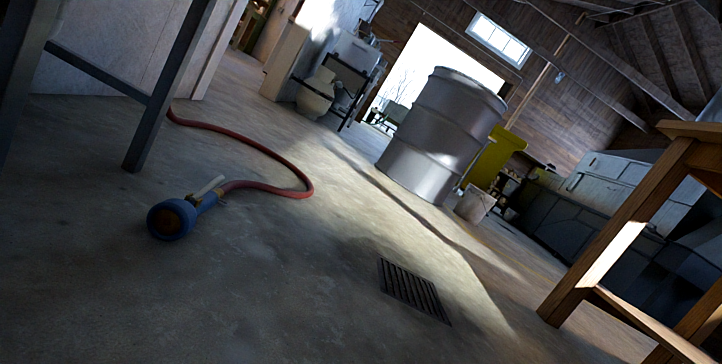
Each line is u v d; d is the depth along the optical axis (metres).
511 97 6.900
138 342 0.337
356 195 1.378
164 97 0.573
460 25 6.511
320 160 1.601
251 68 4.320
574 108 7.017
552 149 7.231
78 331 0.314
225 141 1.068
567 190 4.395
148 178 0.621
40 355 0.279
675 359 1.294
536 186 5.057
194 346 0.367
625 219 1.142
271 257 0.614
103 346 0.315
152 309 0.379
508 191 5.170
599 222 3.675
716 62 5.053
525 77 6.816
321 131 2.554
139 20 0.829
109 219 0.470
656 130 6.409
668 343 0.905
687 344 1.142
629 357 1.464
